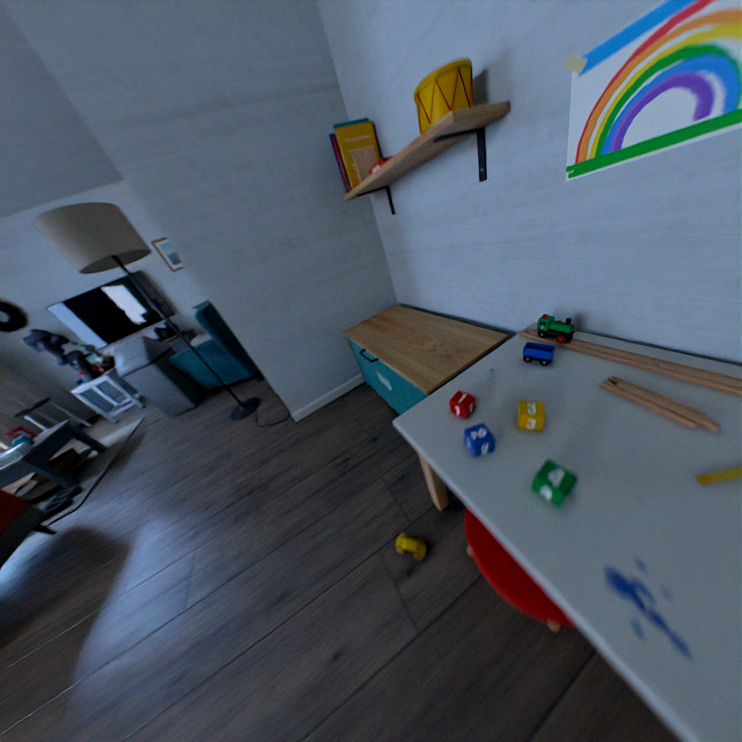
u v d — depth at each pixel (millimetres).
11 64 1077
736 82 266
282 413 1639
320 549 811
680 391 377
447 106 484
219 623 702
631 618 209
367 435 1211
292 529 906
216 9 676
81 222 944
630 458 325
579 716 389
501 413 475
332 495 983
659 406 362
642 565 235
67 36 569
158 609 788
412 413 560
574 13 348
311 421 1458
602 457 340
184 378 2199
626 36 318
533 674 448
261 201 963
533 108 463
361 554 758
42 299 2527
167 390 2049
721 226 337
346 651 570
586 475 328
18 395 2545
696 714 158
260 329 1181
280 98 848
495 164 591
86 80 617
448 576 638
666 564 229
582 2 335
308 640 610
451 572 643
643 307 477
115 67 633
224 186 883
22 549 1284
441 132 493
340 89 922
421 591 629
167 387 2034
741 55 253
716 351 408
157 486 1395
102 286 2715
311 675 549
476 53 491
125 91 663
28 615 906
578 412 415
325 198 1076
